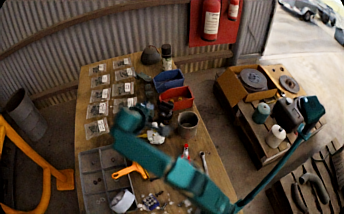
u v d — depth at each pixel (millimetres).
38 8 1172
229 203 455
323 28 4909
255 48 2720
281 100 1520
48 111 2109
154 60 1253
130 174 782
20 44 1264
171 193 726
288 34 3681
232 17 1729
